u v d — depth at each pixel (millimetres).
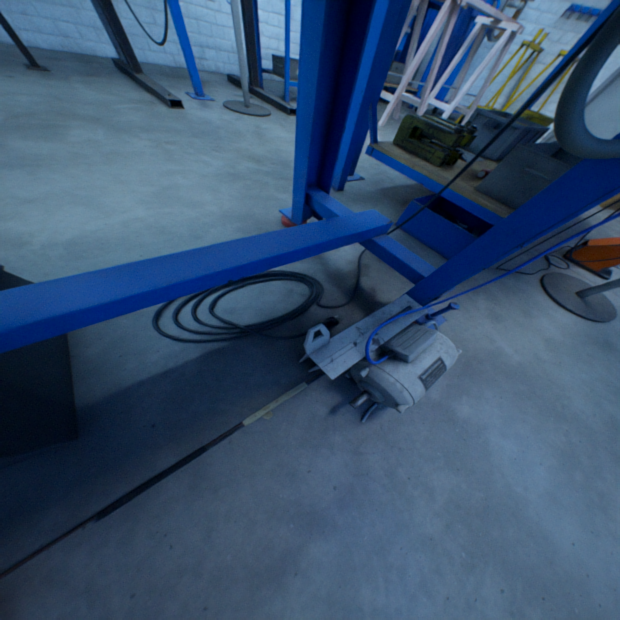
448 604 314
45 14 1322
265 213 801
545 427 509
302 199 591
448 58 2567
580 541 390
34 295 243
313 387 460
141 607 264
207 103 1395
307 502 350
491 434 474
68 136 852
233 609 276
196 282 309
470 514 382
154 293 283
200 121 1197
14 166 688
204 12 1616
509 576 344
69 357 404
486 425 484
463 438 457
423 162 861
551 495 425
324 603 293
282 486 356
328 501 356
